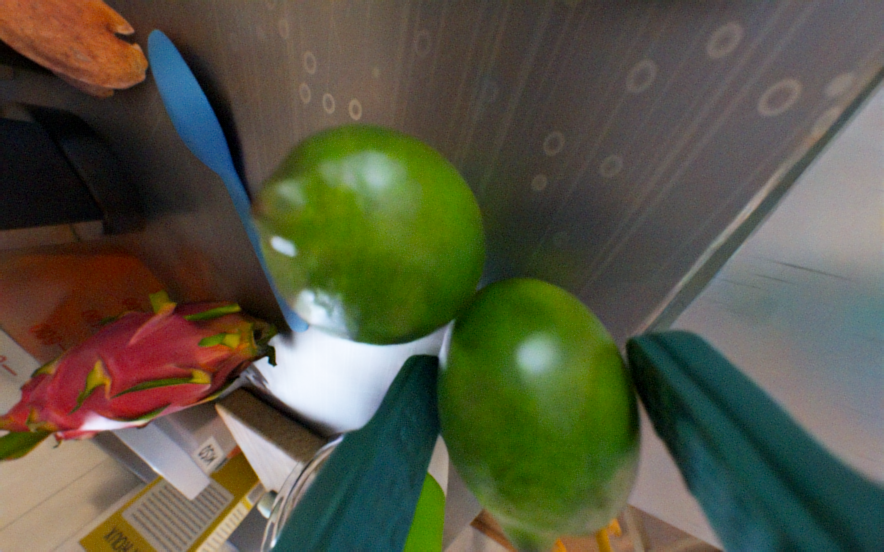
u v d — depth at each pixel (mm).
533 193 67
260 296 153
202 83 95
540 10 51
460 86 62
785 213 137
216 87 93
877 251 130
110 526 304
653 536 1281
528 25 53
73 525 322
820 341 155
